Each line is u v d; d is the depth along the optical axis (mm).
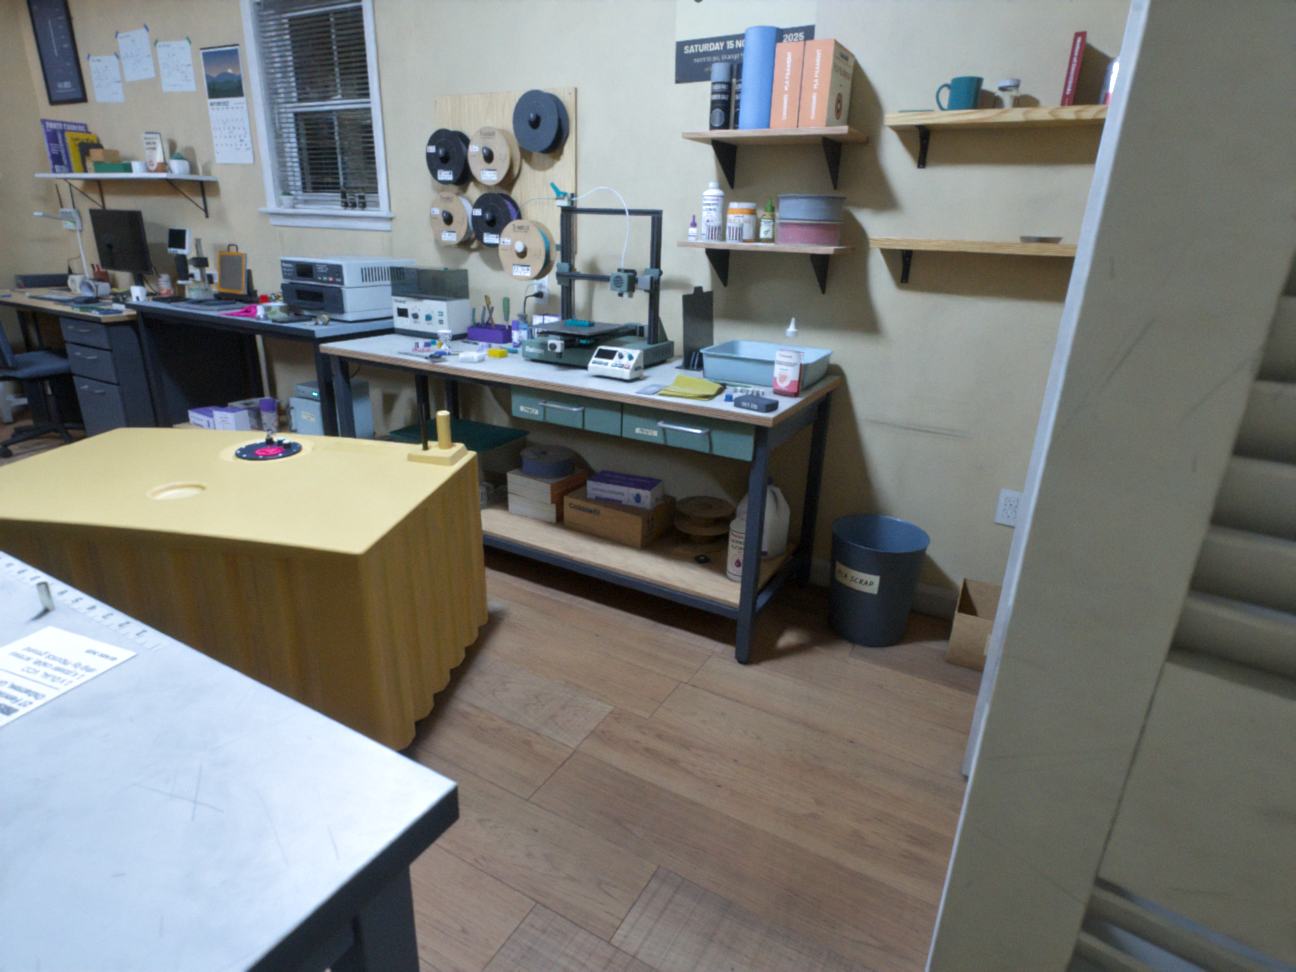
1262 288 258
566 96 2549
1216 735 302
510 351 2546
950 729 1866
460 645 1964
